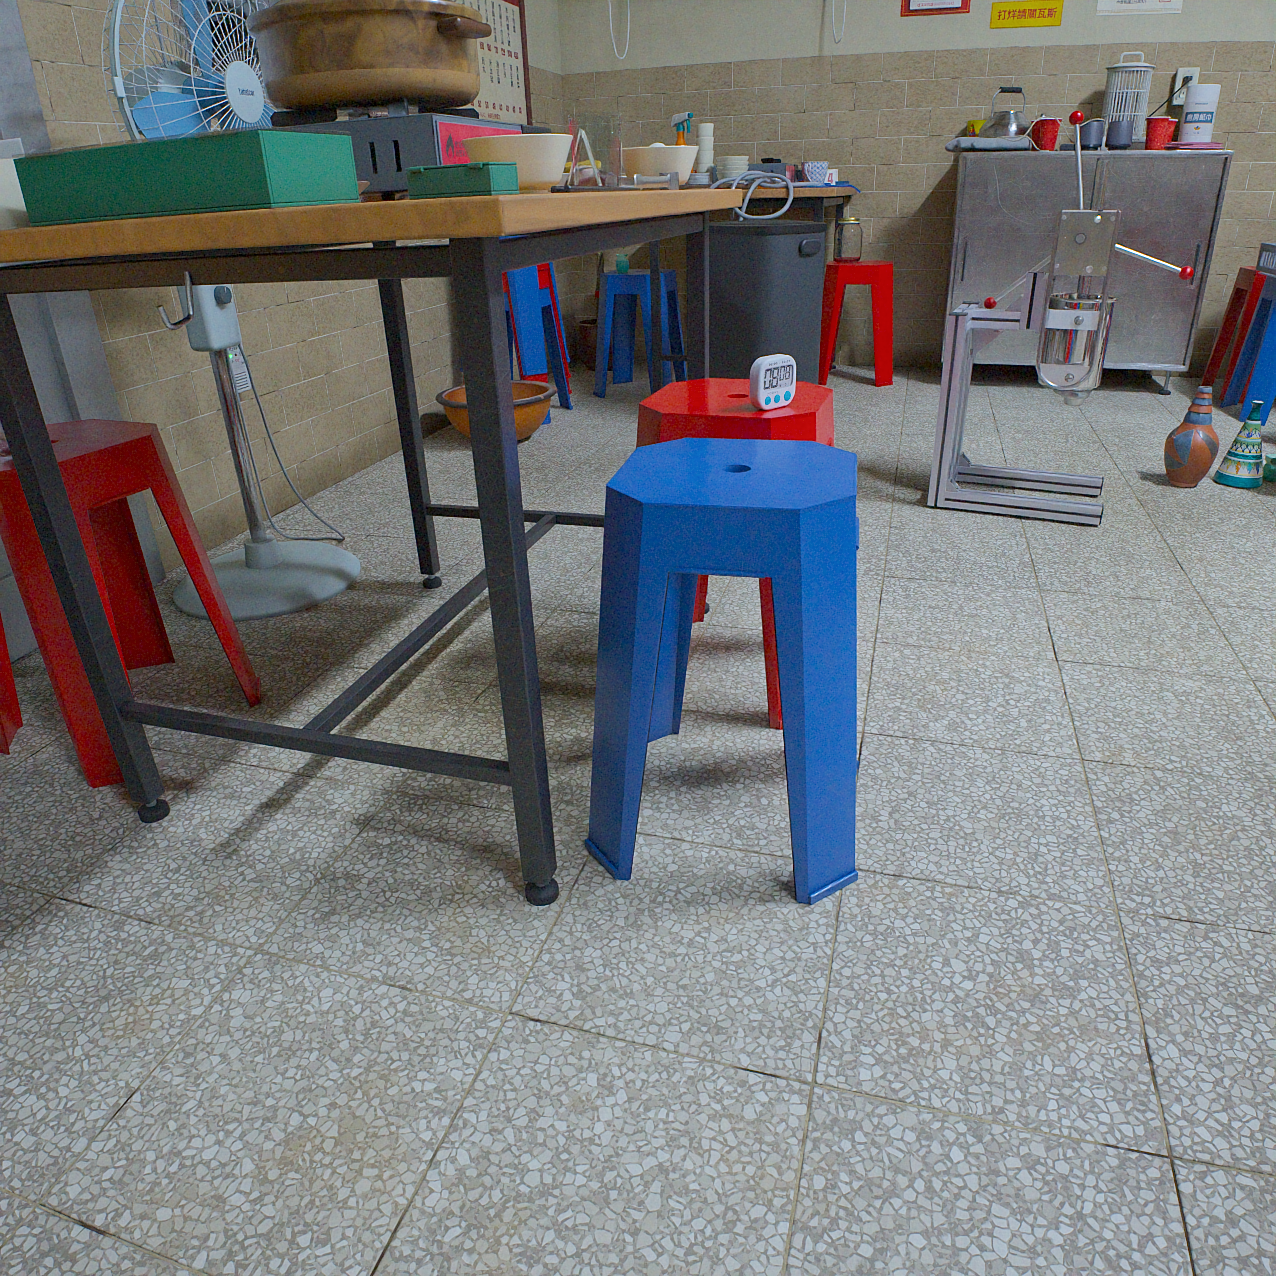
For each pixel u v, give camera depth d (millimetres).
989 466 2363
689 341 1487
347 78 921
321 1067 841
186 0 1382
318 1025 886
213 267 787
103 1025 888
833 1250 676
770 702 1334
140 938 997
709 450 1041
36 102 1513
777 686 1320
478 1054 851
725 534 871
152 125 1386
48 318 1608
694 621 1683
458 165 657
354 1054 854
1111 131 2987
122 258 1040
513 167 674
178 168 712
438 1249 685
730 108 3668
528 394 3043
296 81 932
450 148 949
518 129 1104
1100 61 3222
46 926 1017
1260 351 2847
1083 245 1877
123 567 1493
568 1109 795
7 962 966
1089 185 3058
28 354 1585
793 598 880
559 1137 771
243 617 1757
